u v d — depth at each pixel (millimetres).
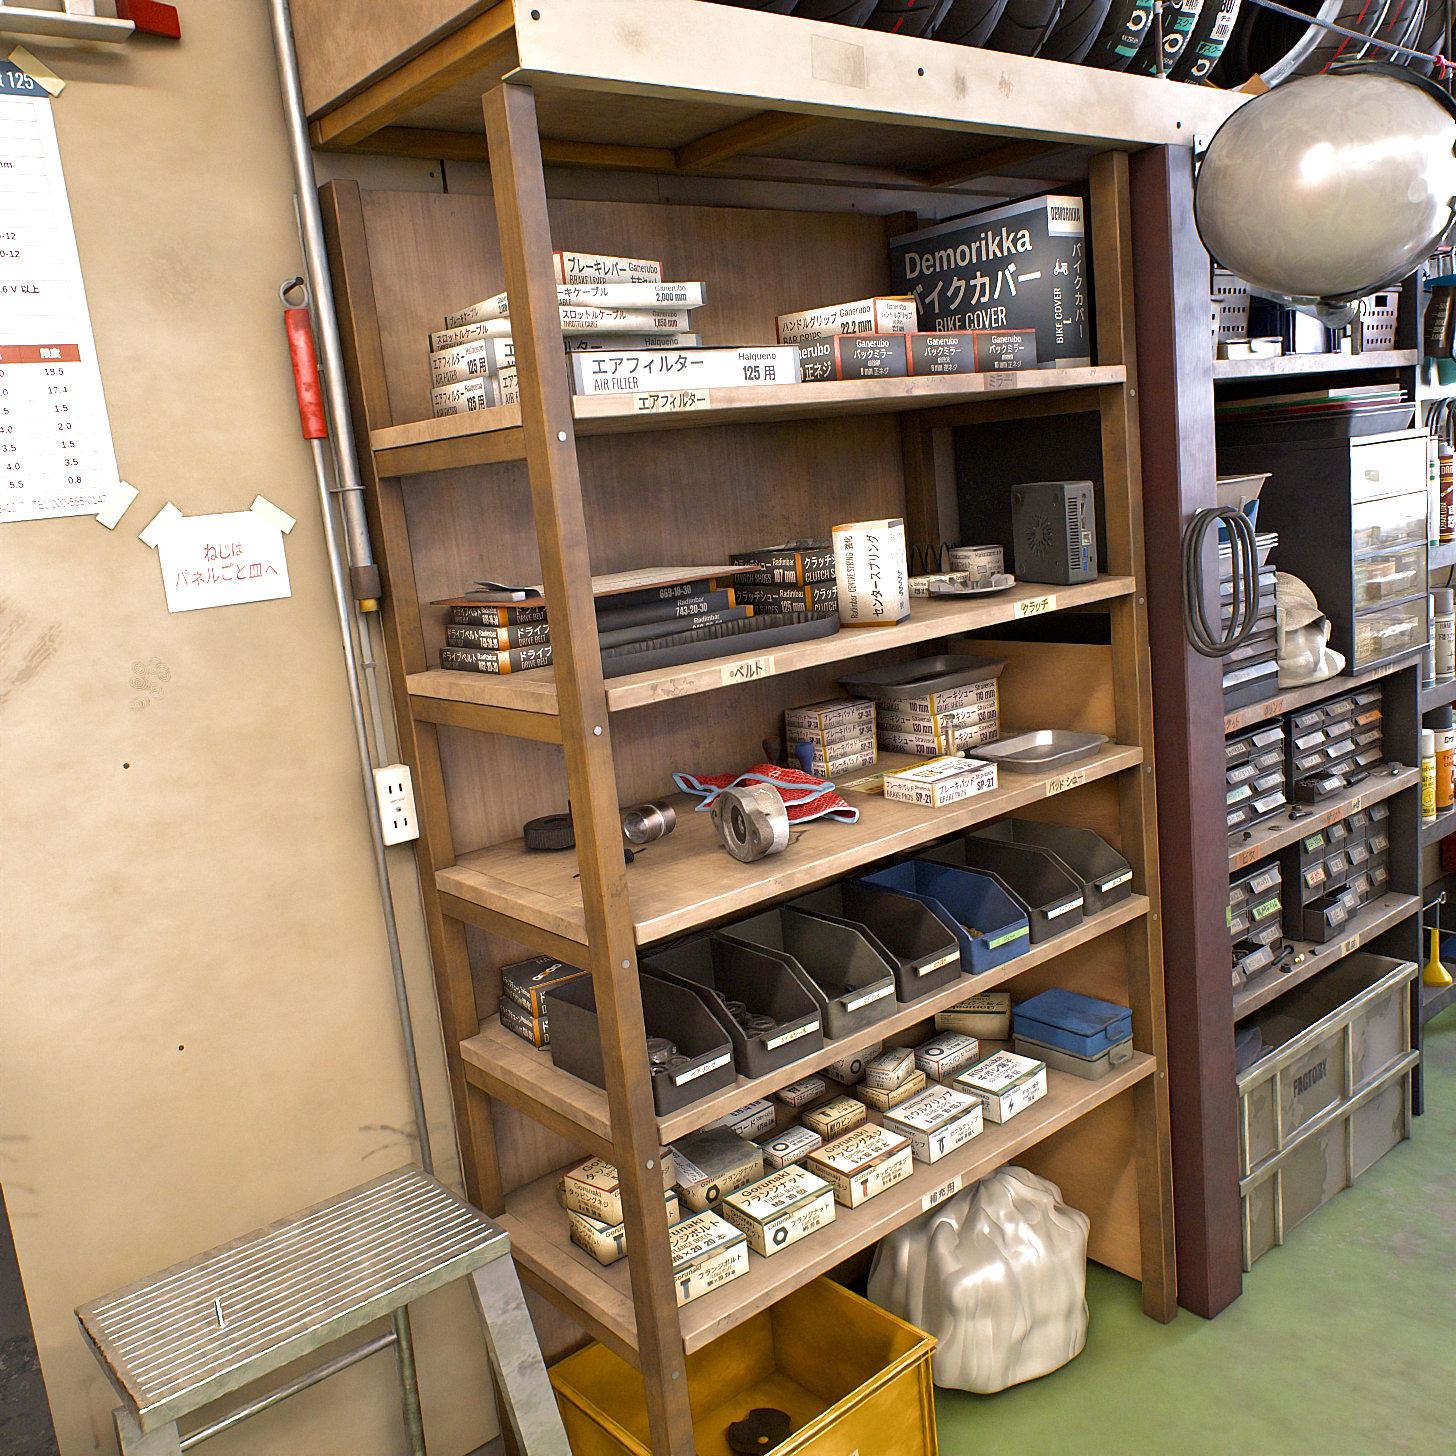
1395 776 2318
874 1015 1534
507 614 1455
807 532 1938
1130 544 1768
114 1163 1411
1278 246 1544
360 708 1503
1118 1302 2043
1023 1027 1919
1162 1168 1937
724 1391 1901
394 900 1588
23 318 1291
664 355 1294
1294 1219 2198
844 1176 1586
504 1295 1358
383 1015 1591
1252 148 1535
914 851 2052
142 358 1363
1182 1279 2003
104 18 1259
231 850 1461
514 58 1284
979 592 1675
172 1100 1443
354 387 1473
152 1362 1176
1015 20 1622
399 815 1553
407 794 1557
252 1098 1499
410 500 1548
